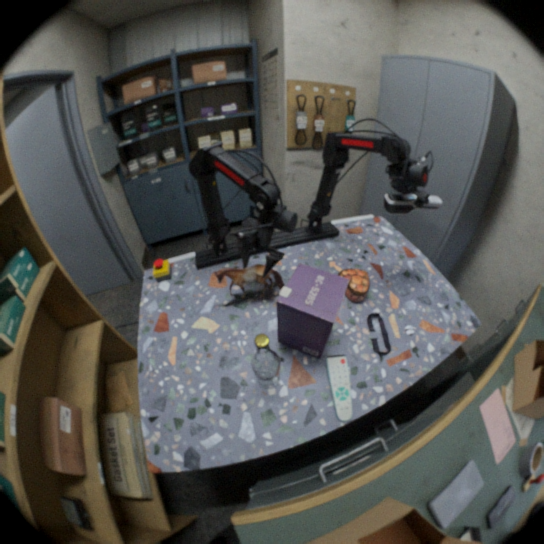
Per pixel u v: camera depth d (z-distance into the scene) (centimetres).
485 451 20.9
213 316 70.6
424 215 102.9
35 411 29.9
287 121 118.6
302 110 110.3
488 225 86.8
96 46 50.3
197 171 59.5
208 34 105.5
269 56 100.7
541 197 42.4
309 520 20.5
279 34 75.6
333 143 61.2
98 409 70.5
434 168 84.4
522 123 33.9
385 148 47.4
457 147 65.1
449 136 66.5
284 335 58.8
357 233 101.8
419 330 64.1
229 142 175.6
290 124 120.6
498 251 83.3
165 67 119.1
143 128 143.5
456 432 27.2
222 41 115.8
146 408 47.8
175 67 102.6
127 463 53.5
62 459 23.0
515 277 72.8
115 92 111.7
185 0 56.4
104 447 55.4
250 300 75.1
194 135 186.3
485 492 12.7
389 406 111.2
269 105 134.8
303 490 30.2
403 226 122.7
